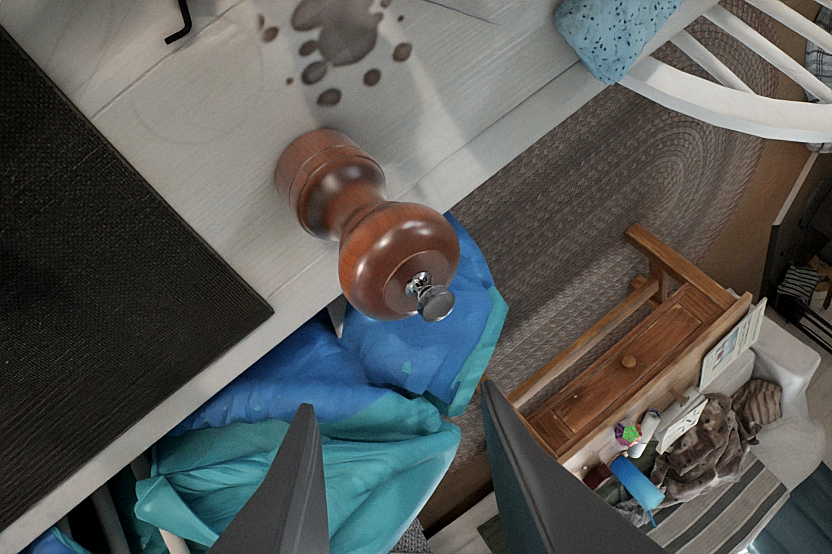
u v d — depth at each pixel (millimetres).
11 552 353
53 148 227
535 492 99
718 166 2107
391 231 229
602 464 1791
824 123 406
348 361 425
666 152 1854
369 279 232
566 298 2056
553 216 1726
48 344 280
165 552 455
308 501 117
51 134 223
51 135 224
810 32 457
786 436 2753
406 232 229
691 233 2307
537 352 2178
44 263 254
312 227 280
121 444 351
